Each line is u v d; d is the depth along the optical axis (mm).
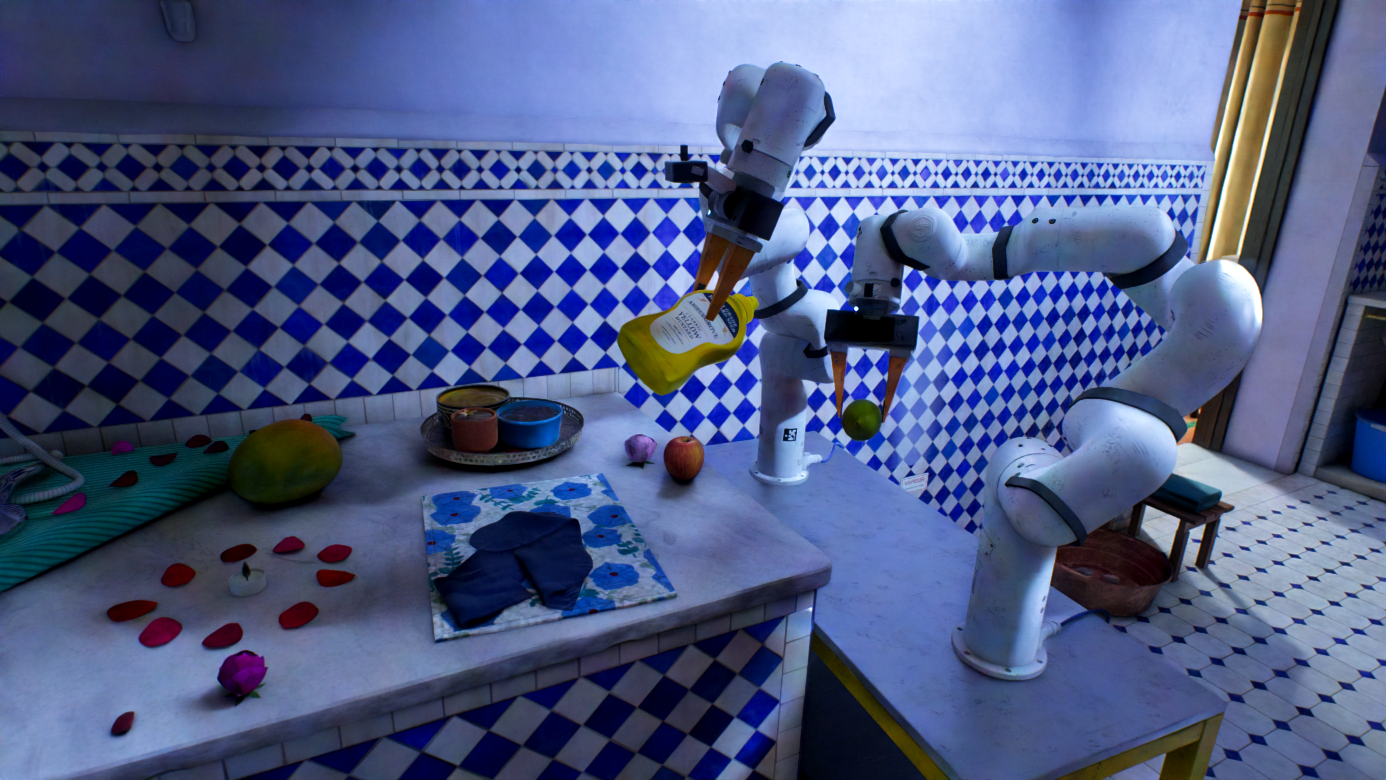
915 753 922
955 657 1048
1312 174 3101
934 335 2062
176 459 1195
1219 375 864
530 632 849
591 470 1265
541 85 1454
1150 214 926
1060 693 984
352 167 1304
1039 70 2029
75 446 1231
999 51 1947
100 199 1156
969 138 1975
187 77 1202
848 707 1514
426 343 1444
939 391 2132
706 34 1576
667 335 881
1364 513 2977
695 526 1093
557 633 849
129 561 960
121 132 1145
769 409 1533
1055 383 2365
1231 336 844
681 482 1231
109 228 1171
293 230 1289
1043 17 1982
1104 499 854
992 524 993
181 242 1220
